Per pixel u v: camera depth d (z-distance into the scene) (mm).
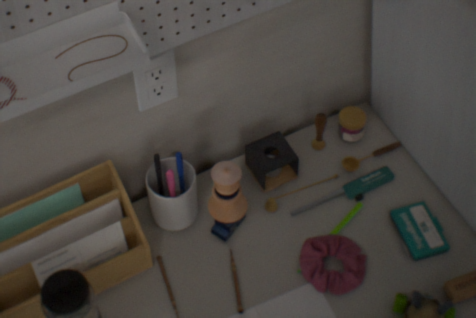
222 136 1545
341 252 1407
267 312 1370
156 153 1491
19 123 1284
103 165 1400
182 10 1241
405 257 1421
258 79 1477
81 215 1384
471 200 1401
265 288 1399
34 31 1137
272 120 1583
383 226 1462
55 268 1367
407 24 1328
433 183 1513
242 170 1557
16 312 1330
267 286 1401
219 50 1377
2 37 1123
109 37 1183
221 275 1419
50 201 1385
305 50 1481
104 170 1406
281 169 1536
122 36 1183
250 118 1546
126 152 1450
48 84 1132
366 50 1565
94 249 1385
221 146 1566
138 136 1435
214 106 1473
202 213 1501
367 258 1424
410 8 1294
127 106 1370
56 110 1301
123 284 1419
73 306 1251
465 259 1412
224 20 1297
